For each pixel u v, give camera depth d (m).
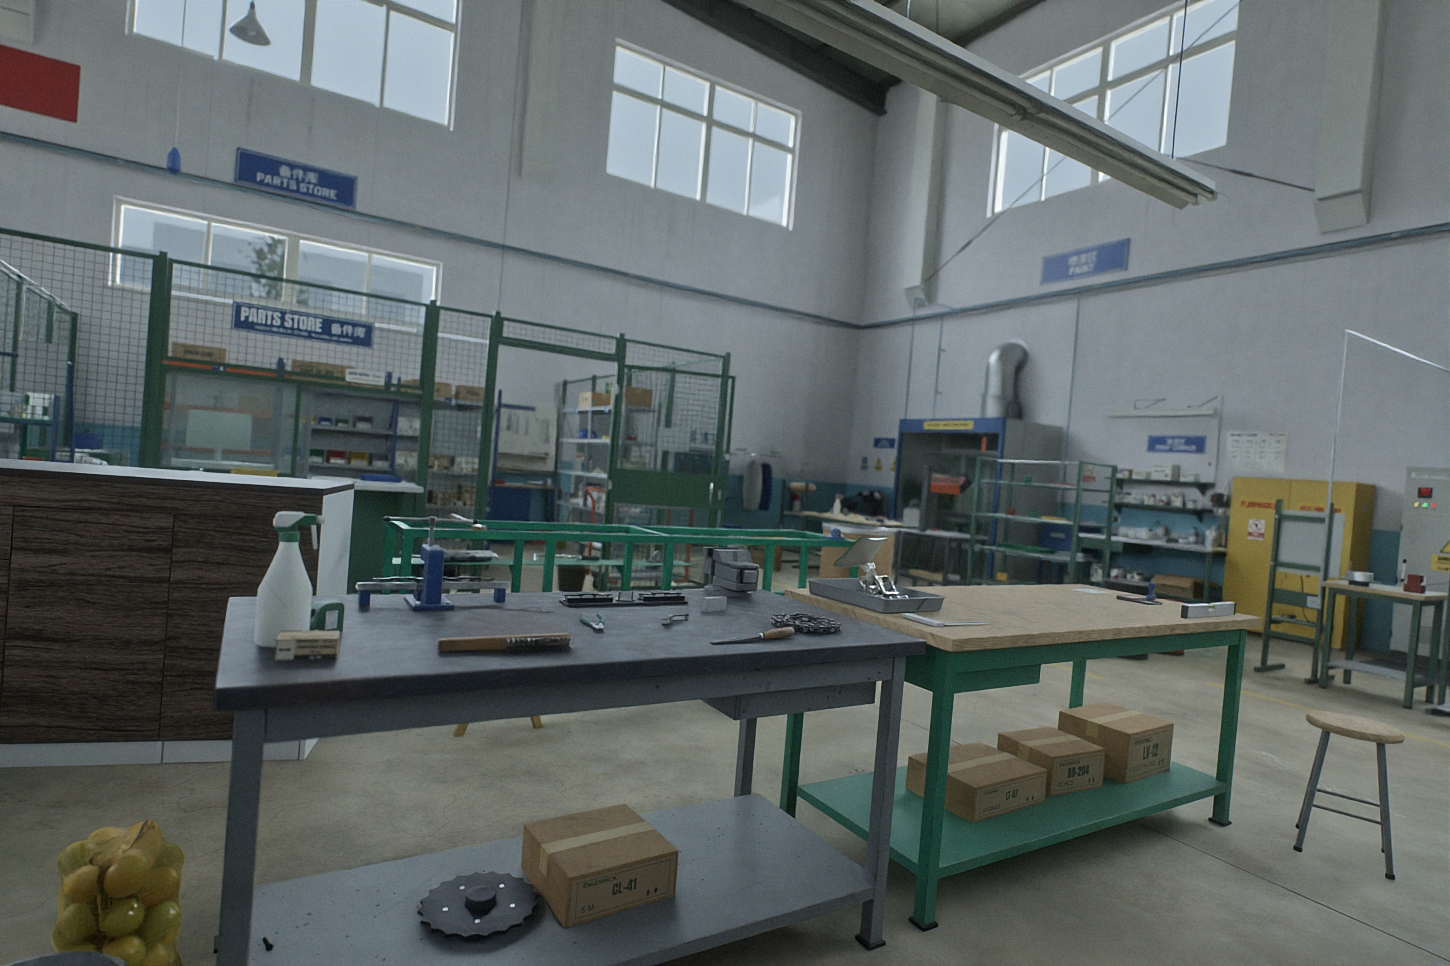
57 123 8.247
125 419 8.697
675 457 12.419
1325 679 5.752
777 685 1.869
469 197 10.522
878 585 2.596
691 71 12.291
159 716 2.836
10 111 8.046
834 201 13.846
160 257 5.074
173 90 8.753
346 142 9.700
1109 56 10.483
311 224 9.550
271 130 9.272
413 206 10.155
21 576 2.701
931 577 8.505
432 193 10.270
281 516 1.488
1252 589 8.058
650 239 11.984
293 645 1.407
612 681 1.636
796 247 13.463
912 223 12.998
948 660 2.180
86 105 8.363
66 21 8.237
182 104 8.804
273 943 1.648
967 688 2.313
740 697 1.877
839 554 5.839
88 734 2.776
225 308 9.132
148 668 2.820
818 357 13.860
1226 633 3.024
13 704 2.709
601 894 1.831
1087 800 2.801
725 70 12.511
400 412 7.988
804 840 2.313
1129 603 3.185
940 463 11.994
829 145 13.714
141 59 8.587
